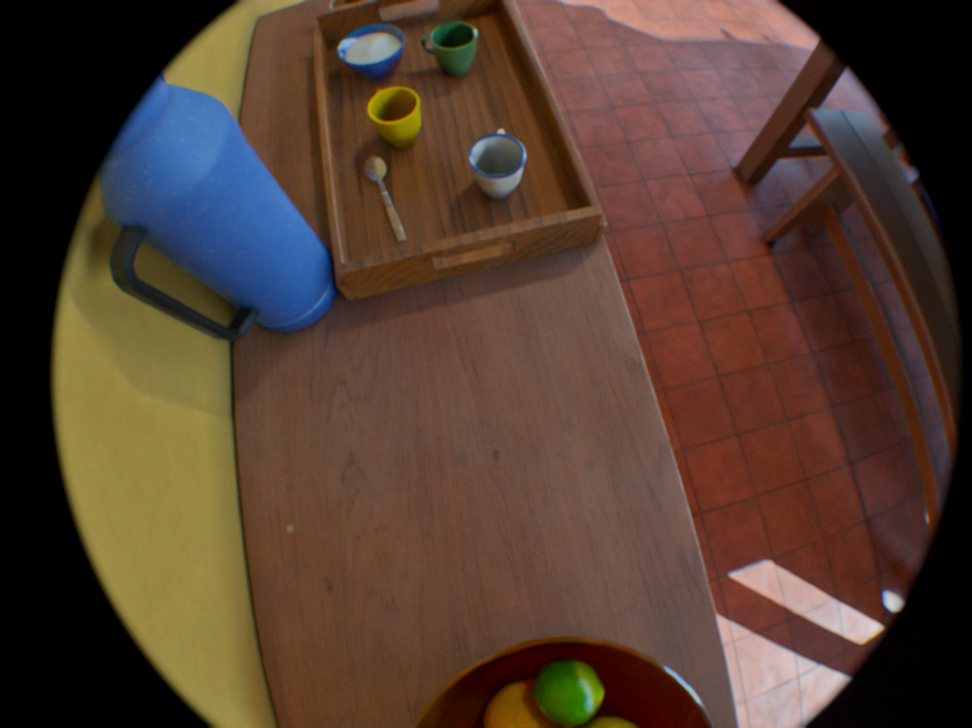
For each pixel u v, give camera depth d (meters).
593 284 0.447
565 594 0.366
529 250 0.438
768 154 1.352
